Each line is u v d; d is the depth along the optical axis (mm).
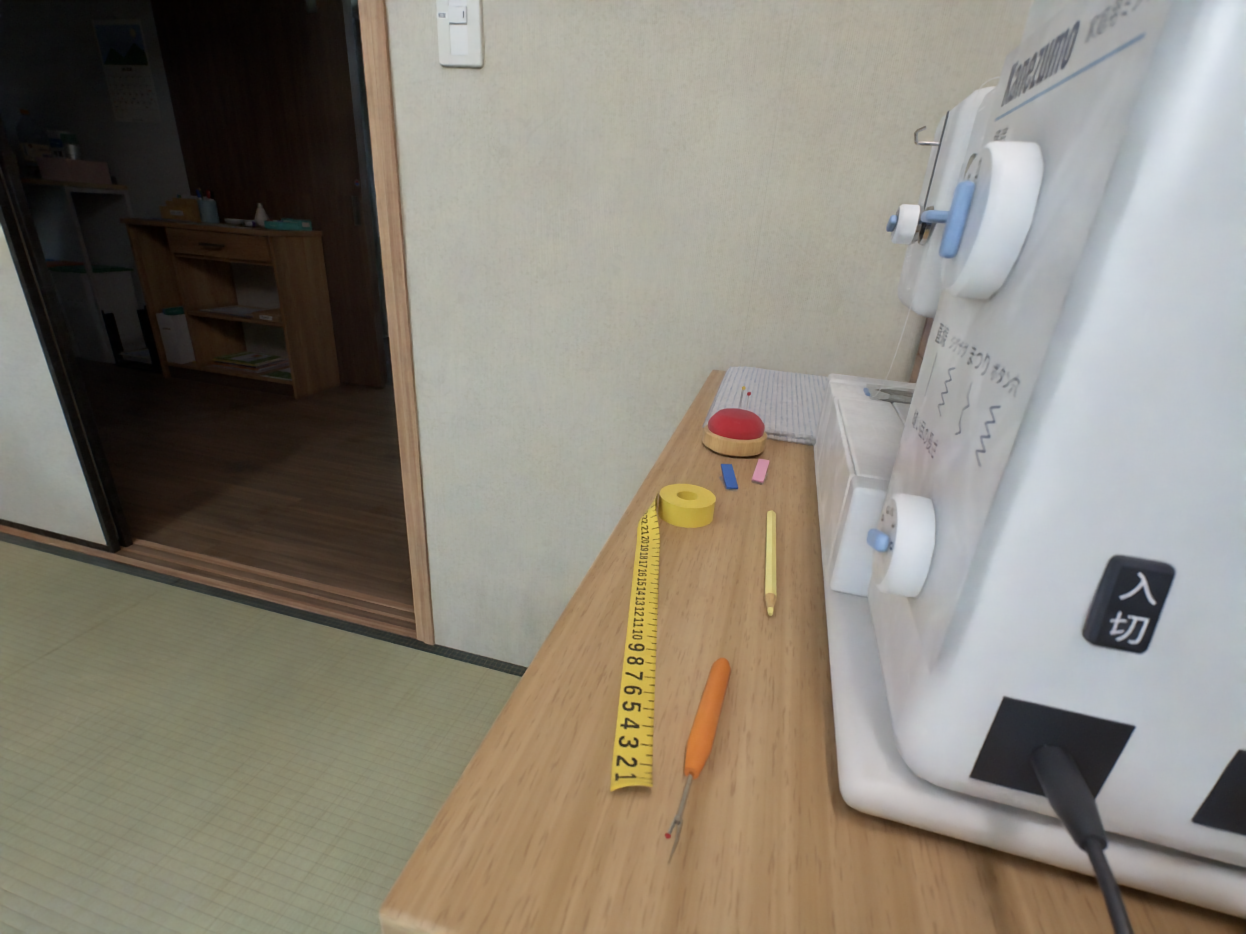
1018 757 184
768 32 743
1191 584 153
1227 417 137
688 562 379
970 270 179
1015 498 161
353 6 3515
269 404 2754
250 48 2604
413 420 1100
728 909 188
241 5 2544
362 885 842
